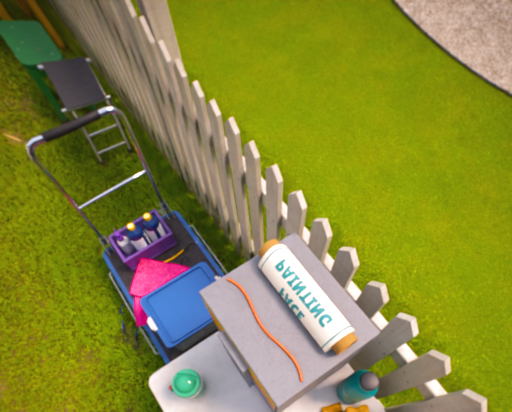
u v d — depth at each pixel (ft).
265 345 2.474
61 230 7.181
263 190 3.936
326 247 3.242
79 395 6.008
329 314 2.325
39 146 8.045
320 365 2.416
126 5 4.159
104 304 6.578
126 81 6.425
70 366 6.188
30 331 6.437
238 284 2.624
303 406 3.591
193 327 5.086
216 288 2.636
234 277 2.664
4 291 6.752
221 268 6.734
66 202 7.412
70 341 6.349
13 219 7.346
